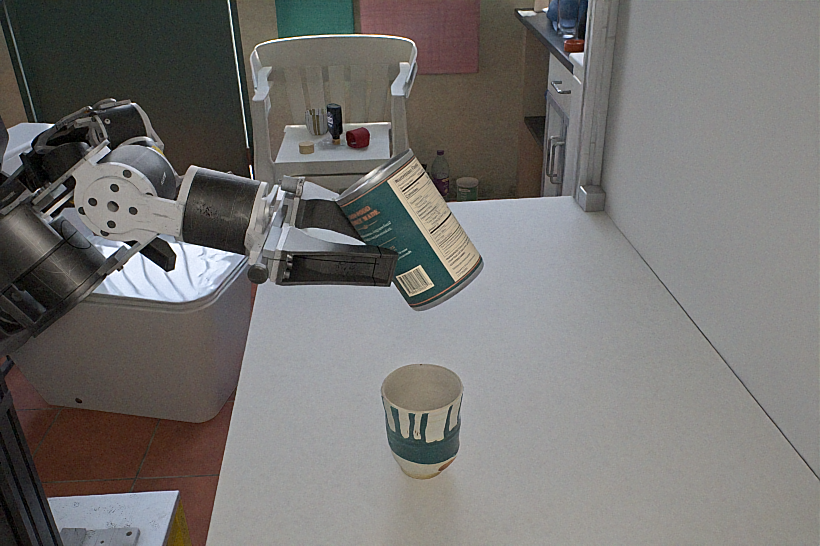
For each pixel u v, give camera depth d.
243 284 2.035
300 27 2.915
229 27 3.008
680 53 0.976
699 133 0.936
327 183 2.527
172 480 1.851
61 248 0.519
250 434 0.805
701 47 0.917
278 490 0.730
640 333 0.964
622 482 0.729
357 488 0.730
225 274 1.918
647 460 0.756
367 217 0.513
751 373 0.844
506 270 1.126
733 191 0.860
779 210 0.768
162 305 1.815
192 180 0.512
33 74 3.080
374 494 0.723
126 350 1.923
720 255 0.901
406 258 0.518
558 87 2.348
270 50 2.812
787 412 0.776
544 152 2.598
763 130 0.789
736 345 0.875
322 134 2.745
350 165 2.500
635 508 0.699
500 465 0.754
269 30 3.020
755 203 0.814
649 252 1.123
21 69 3.063
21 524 0.901
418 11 2.905
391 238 0.514
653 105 1.074
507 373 0.893
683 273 1.008
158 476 1.864
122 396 2.037
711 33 0.890
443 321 1.001
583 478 0.735
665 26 1.018
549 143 2.361
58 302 0.524
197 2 2.970
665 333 0.963
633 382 0.872
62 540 1.002
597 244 1.197
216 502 0.718
